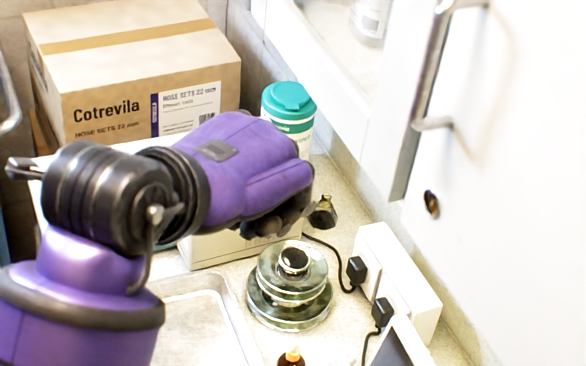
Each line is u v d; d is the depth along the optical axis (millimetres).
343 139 852
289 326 1315
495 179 613
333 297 1381
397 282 1280
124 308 626
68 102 1672
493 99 597
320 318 1336
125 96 1729
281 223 887
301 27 906
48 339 600
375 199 1518
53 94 1726
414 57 689
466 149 642
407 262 1316
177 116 1830
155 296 681
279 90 1505
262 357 1271
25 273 633
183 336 1284
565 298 563
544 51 536
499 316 642
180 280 1329
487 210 631
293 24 919
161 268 1391
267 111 1491
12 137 2180
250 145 819
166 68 1754
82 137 1745
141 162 634
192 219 712
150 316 641
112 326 609
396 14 704
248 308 1339
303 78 921
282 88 1511
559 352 580
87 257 624
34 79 1927
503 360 648
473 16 601
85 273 624
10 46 2006
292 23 921
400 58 711
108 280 631
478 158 629
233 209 753
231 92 1861
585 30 498
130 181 618
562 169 541
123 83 1704
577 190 531
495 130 602
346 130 841
